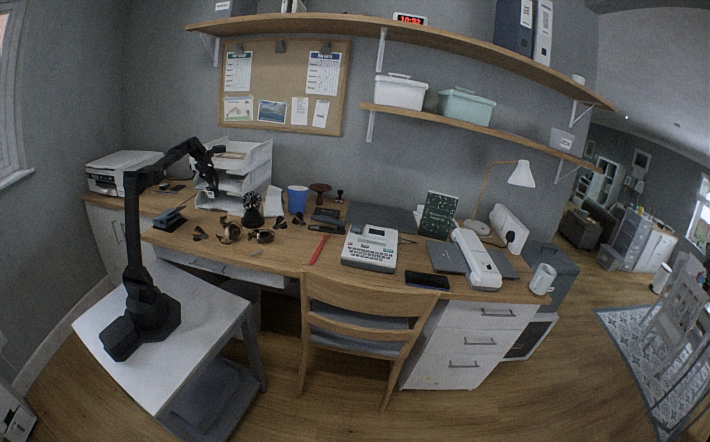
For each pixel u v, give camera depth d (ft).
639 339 3.254
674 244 6.334
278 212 3.598
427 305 2.308
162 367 1.638
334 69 3.562
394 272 2.792
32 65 1.403
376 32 2.981
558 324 5.089
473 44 2.517
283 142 4.185
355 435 2.971
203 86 3.842
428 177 4.181
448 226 3.441
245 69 3.648
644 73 3.314
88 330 1.618
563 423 2.621
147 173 1.787
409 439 2.916
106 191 3.355
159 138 4.334
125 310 1.997
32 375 1.573
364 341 2.952
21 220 1.957
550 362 4.039
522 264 3.166
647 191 9.378
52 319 2.562
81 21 2.022
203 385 2.623
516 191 4.068
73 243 3.320
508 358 4.093
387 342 2.963
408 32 2.717
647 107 5.293
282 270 2.620
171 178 4.536
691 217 5.133
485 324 2.830
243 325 2.633
